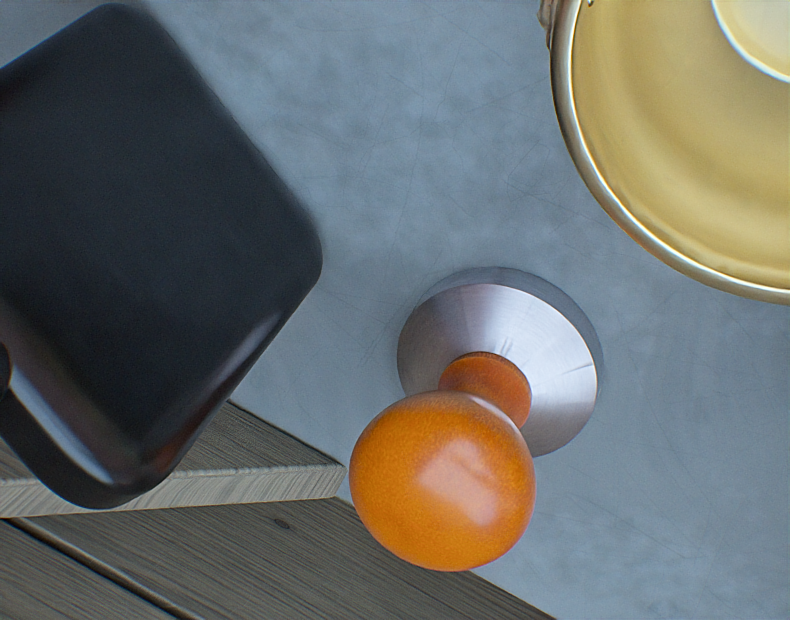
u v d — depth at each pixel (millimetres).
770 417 397
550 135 377
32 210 320
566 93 288
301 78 392
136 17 383
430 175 394
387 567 583
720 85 343
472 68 375
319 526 586
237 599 541
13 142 324
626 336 399
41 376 303
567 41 283
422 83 381
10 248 309
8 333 300
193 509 567
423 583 584
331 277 420
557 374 394
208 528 562
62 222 325
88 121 348
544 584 451
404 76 382
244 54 394
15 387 300
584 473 426
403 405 354
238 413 451
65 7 404
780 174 335
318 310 427
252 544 565
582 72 302
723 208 325
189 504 433
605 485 426
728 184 332
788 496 408
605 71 320
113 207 341
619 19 325
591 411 402
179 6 393
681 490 418
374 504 354
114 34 372
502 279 394
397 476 347
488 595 593
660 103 335
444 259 405
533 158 382
